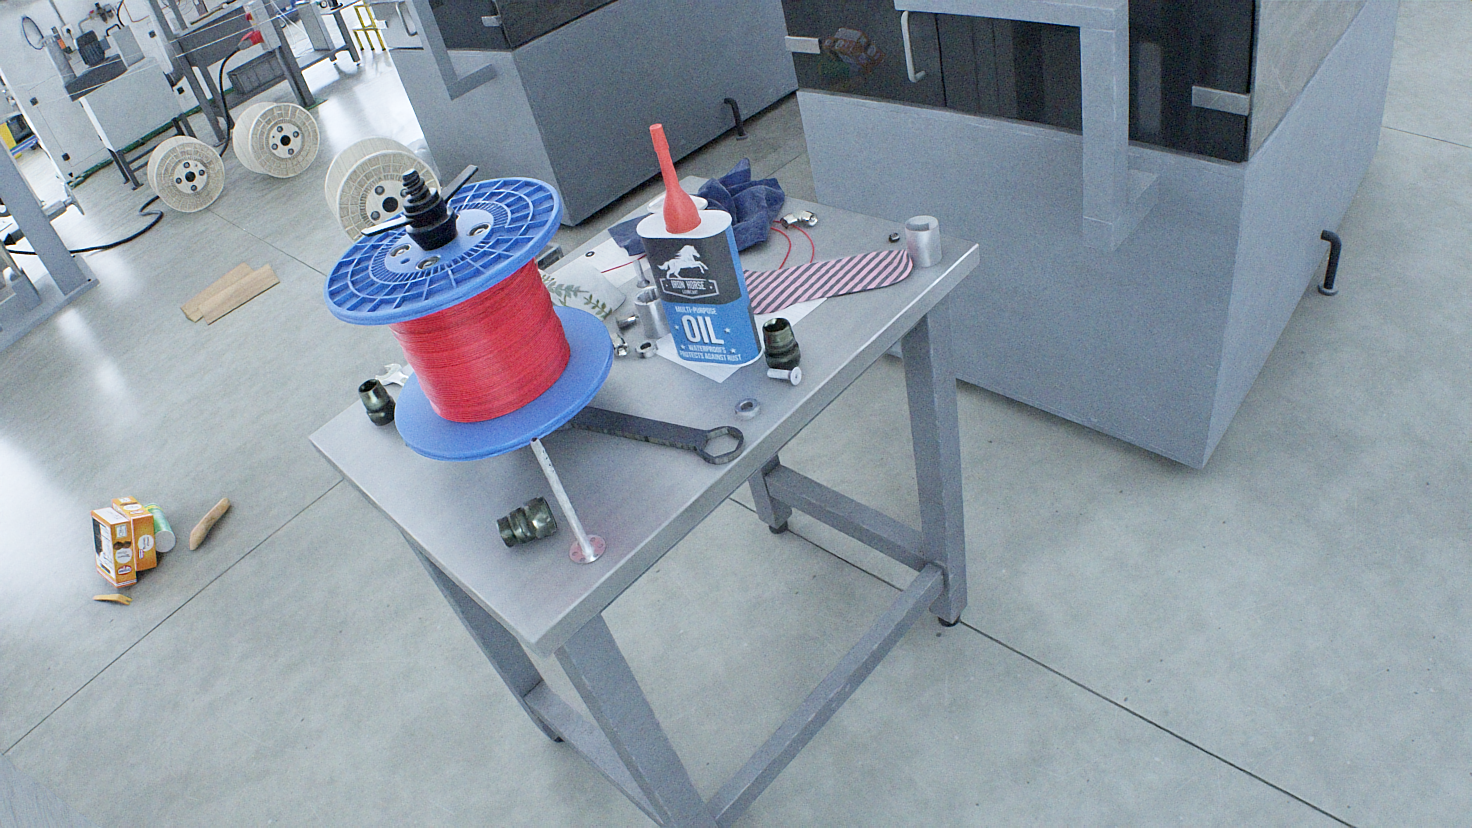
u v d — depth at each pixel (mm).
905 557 1475
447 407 883
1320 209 1755
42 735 1796
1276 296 1629
